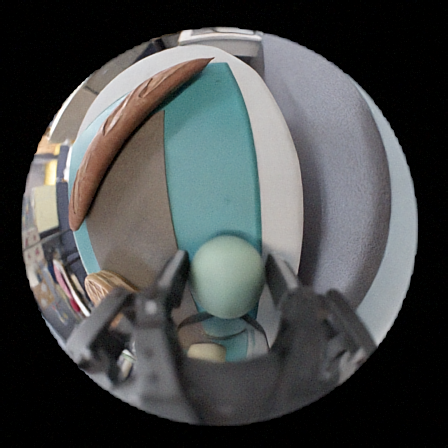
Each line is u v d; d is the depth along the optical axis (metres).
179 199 0.110
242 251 0.072
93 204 0.113
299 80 0.085
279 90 0.172
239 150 0.096
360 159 0.072
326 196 0.179
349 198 0.118
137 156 0.098
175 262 0.072
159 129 0.090
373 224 0.072
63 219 1.186
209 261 0.070
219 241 0.079
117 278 0.127
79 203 0.085
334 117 0.080
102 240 0.125
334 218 0.164
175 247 0.119
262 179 0.103
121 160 0.098
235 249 0.072
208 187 0.106
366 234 0.087
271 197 0.106
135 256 0.126
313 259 0.242
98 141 0.062
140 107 0.063
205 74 0.068
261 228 0.112
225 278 0.064
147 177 0.103
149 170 0.101
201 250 0.080
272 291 0.070
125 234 0.120
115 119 0.058
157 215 0.112
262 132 0.091
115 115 0.057
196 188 0.107
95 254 0.134
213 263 0.068
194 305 0.139
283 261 0.072
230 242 0.076
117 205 0.112
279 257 0.077
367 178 0.070
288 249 0.117
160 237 0.117
